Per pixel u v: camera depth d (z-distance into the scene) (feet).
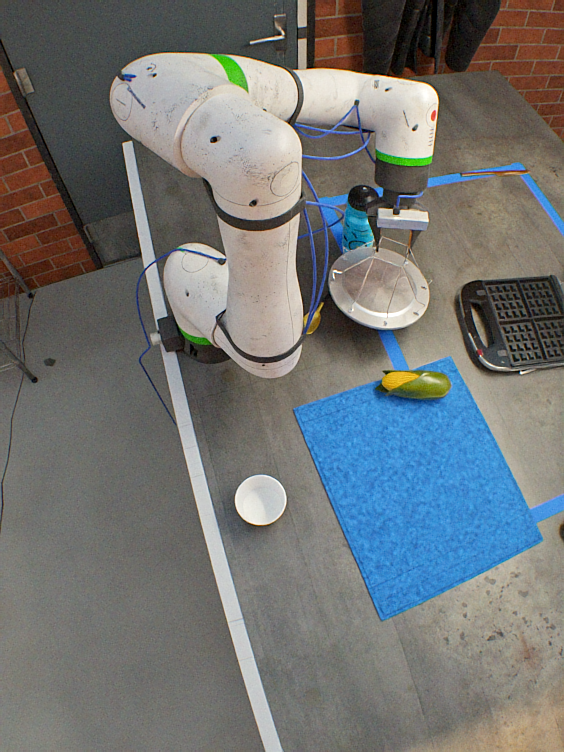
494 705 2.622
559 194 4.310
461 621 2.867
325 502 3.236
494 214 4.203
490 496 3.177
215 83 1.760
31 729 5.085
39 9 4.145
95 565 5.980
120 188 6.646
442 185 4.361
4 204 6.195
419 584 2.971
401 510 3.175
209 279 2.984
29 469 6.534
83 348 7.287
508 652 2.757
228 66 2.055
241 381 3.618
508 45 5.859
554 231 4.114
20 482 6.460
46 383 7.073
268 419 3.491
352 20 5.217
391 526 3.136
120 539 6.113
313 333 3.757
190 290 3.012
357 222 3.634
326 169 4.480
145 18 4.629
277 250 2.097
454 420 3.412
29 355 7.285
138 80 1.840
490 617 2.862
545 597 2.882
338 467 3.315
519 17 5.446
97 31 4.593
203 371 3.664
